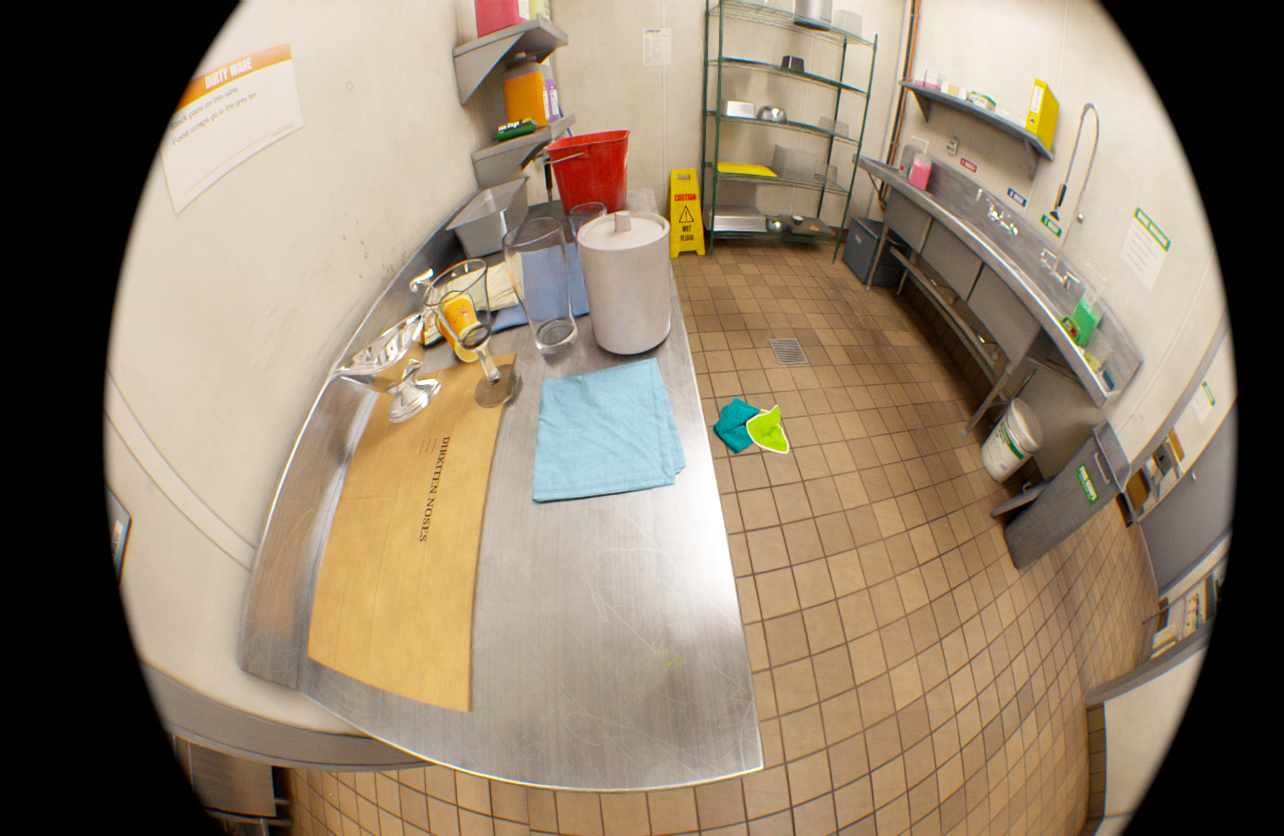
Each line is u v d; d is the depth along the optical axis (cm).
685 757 19.7
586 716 21.5
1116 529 84.4
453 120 60.2
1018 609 86.9
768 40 149.4
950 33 76.6
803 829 60.3
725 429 146.6
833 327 197.9
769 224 238.1
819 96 180.7
